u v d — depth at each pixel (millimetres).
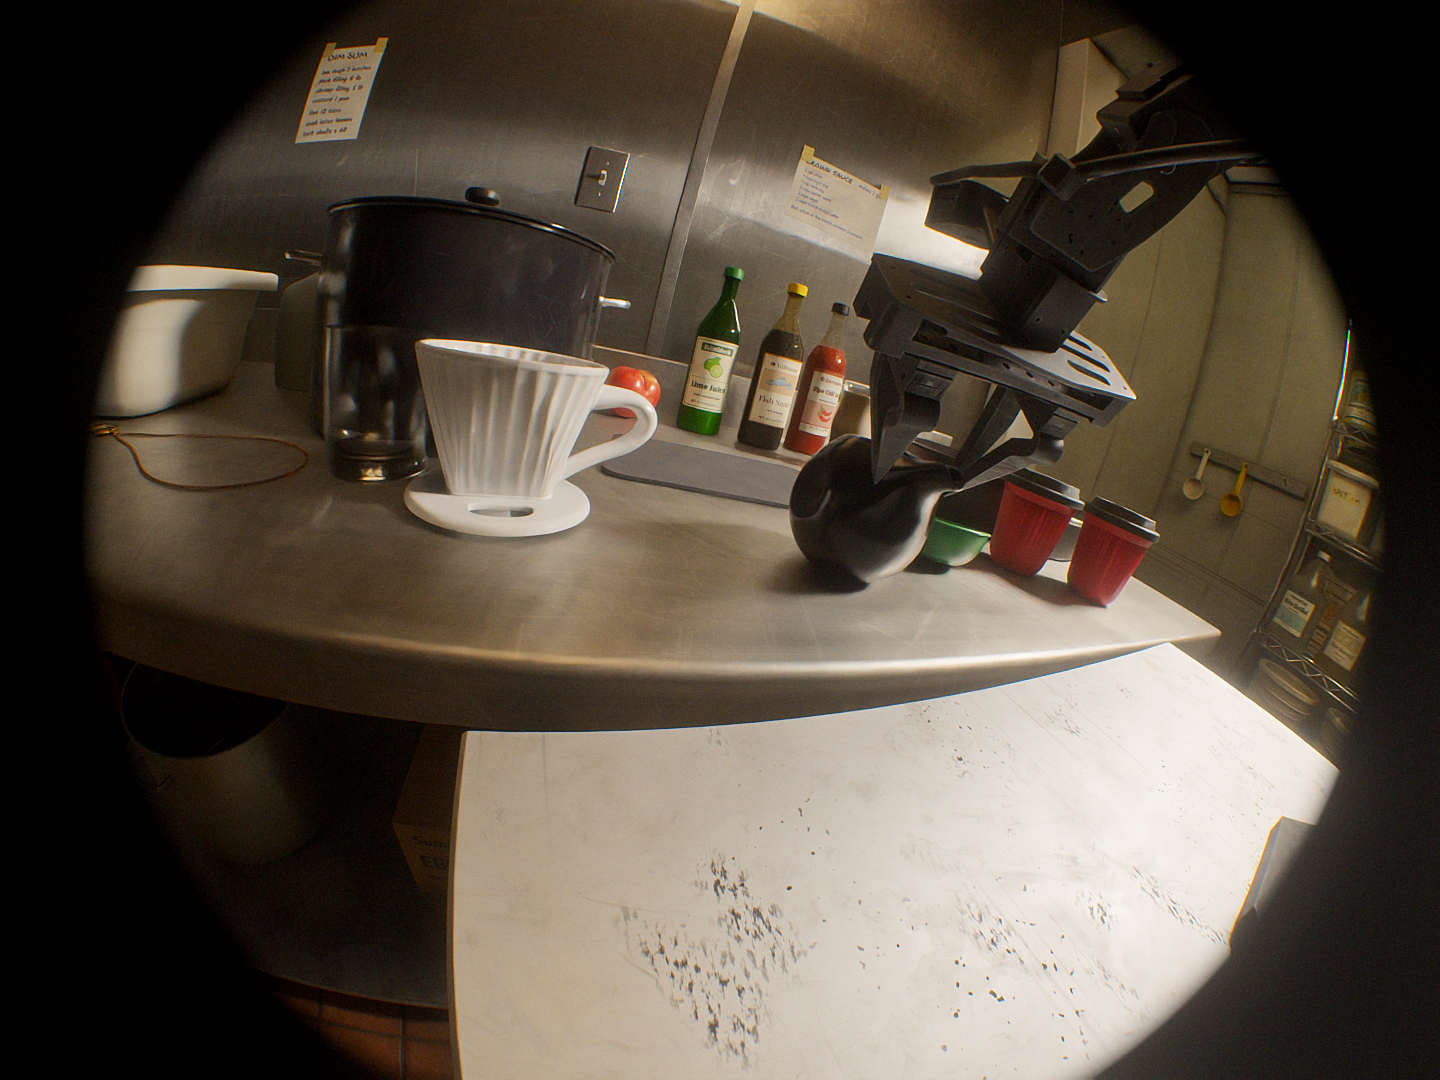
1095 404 192
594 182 674
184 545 139
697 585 257
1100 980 60
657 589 241
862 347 941
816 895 84
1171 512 1497
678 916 74
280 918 348
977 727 152
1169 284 1133
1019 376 180
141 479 164
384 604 165
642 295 784
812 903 82
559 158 641
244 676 128
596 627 196
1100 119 107
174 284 204
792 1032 55
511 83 553
